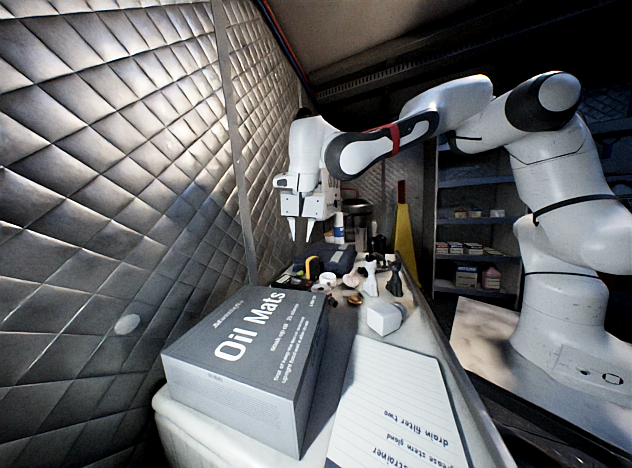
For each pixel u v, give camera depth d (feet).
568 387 1.198
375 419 0.737
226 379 0.720
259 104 2.056
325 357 1.069
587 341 1.189
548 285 1.290
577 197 1.100
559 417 1.055
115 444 0.834
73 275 0.730
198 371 0.781
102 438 0.795
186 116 1.211
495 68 4.032
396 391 0.834
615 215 1.004
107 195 0.832
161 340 1.029
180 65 1.181
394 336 1.181
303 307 1.143
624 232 0.944
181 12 1.198
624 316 3.542
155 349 0.999
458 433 0.675
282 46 2.597
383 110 5.266
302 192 1.498
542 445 2.339
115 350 0.843
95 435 0.775
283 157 2.614
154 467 0.979
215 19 1.466
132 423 0.895
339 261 2.113
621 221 0.978
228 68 1.592
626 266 0.942
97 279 0.794
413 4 2.489
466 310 2.020
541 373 1.299
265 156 2.147
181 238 1.155
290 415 0.627
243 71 1.799
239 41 1.753
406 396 0.810
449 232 6.067
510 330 1.697
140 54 0.971
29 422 0.627
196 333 0.989
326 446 0.687
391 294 1.667
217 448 0.723
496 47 2.973
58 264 0.695
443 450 0.634
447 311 5.011
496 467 0.593
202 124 1.328
